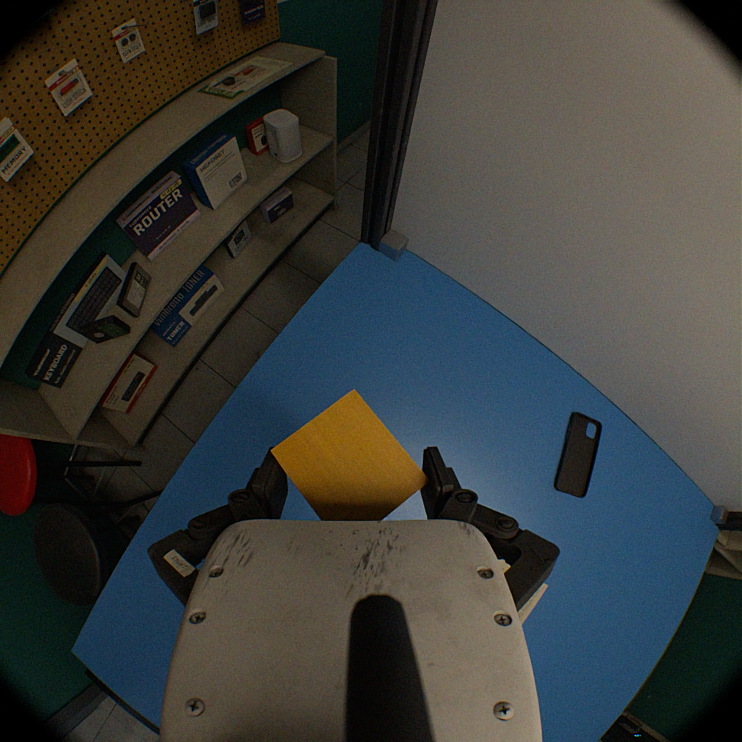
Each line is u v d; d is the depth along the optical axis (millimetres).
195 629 64
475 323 588
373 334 568
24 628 358
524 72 223
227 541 100
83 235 572
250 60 772
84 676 387
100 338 867
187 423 1312
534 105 250
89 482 1195
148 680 371
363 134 1803
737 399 316
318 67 863
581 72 187
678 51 106
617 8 111
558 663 433
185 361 1269
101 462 998
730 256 210
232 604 73
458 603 76
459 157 370
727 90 98
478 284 573
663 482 537
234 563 90
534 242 413
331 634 66
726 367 304
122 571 429
